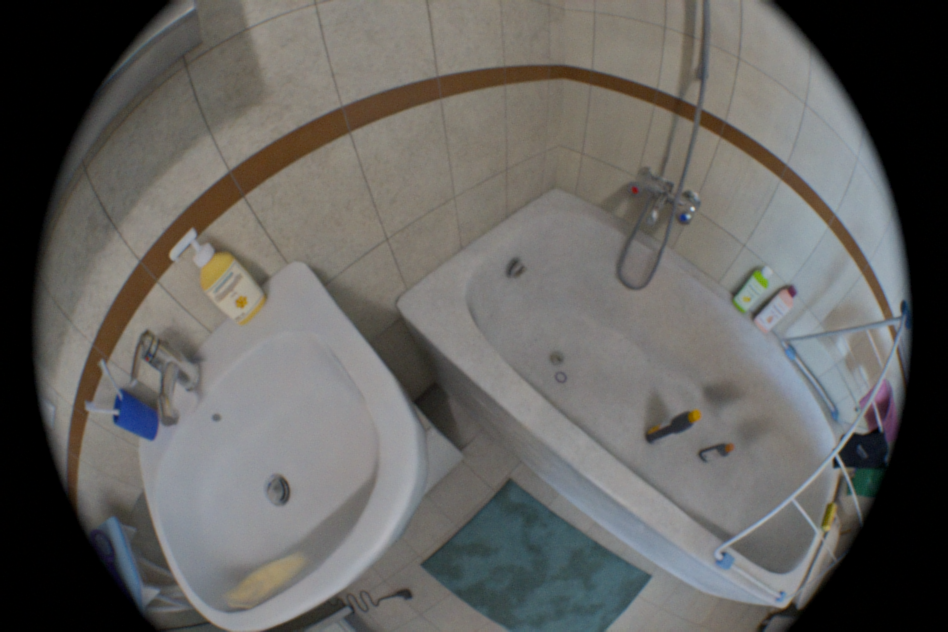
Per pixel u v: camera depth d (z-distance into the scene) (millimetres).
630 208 767
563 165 847
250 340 326
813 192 213
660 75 383
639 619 485
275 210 343
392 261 614
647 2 217
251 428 366
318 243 444
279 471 346
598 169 758
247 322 344
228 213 280
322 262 474
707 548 283
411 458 236
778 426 534
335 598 640
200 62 94
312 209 395
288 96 240
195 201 223
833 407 292
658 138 530
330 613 587
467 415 1087
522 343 1048
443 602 662
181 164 174
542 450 589
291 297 363
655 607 500
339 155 370
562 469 579
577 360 1020
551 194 905
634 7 255
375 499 215
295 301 357
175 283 251
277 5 107
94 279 98
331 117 313
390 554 781
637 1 232
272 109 236
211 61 107
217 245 290
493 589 684
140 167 114
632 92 482
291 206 362
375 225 519
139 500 203
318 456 363
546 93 592
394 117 391
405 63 323
